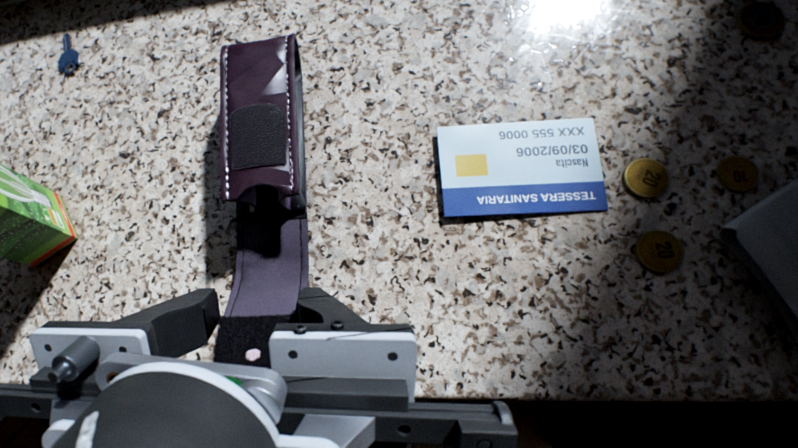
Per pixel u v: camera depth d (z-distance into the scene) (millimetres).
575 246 213
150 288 259
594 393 199
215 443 85
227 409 95
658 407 504
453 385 213
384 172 242
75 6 318
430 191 234
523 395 206
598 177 216
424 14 255
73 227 278
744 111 208
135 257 265
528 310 212
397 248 232
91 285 268
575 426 719
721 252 198
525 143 226
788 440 357
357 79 256
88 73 302
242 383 108
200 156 269
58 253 277
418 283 226
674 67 219
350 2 268
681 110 214
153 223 267
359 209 241
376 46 258
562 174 220
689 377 192
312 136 255
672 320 198
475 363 213
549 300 211
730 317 193
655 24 225
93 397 133
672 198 208
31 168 296
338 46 263
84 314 265
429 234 230
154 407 88
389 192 239
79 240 276
